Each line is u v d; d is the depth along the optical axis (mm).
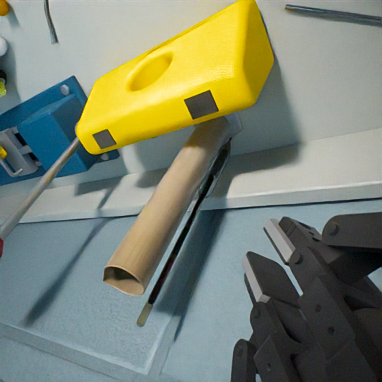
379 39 271
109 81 369
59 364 299
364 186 266
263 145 382
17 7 423
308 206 305
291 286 158
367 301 103
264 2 293
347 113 318
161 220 256
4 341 368
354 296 102
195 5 321
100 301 342
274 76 328
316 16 281
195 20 330
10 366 329
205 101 263
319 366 98
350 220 109
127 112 312
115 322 307
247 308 250
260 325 134
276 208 324
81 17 388
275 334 119
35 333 353
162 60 329
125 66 361
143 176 490
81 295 366
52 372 295
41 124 435
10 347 354
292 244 143
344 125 326
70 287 389
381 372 74
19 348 345
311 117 337
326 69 303
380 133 305
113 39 387
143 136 322
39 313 378
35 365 313
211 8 316
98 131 344
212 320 256
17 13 429
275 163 349
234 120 373
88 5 374
